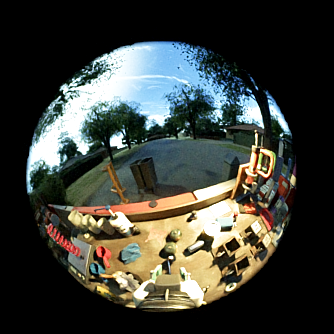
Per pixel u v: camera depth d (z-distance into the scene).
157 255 0.294
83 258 0.134
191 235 0.369
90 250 0.225
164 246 0.318
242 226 0.270
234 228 0.293
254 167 0.267
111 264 0.209
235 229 0.283
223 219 0.349
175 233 0.365
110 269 0.173
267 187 0.494
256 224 0.175
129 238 0.401
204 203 0.500
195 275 0.148
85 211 0.742
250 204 0.339
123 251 0.295
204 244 0.275
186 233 0.389
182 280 0.138
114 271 0.169
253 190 0.527
